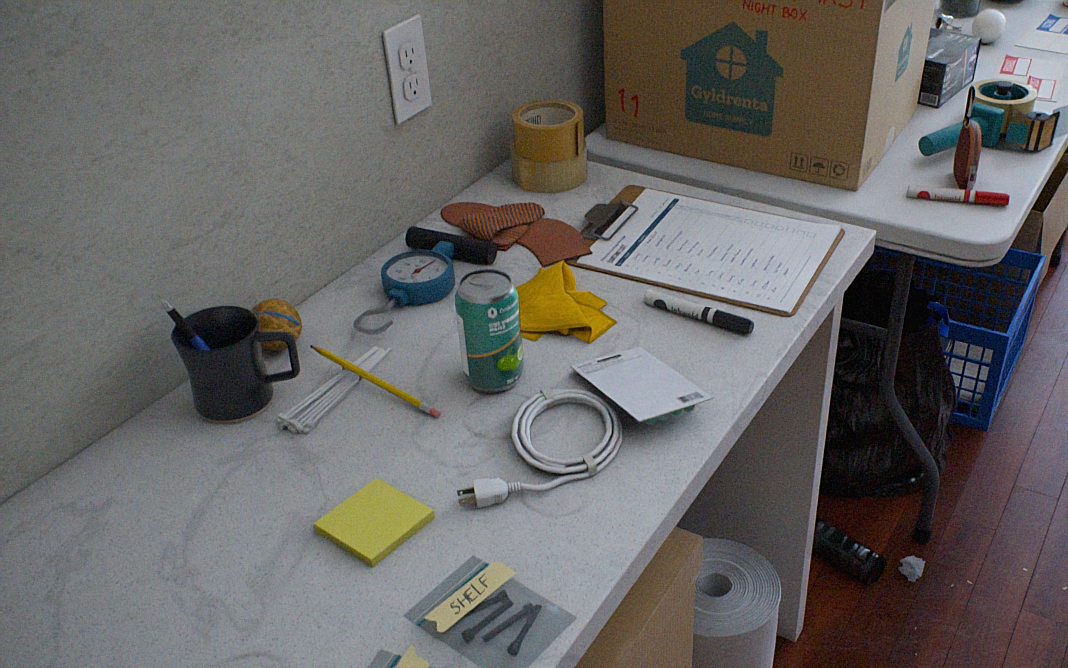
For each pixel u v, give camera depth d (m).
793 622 1.881
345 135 1.321
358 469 1.088
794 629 1.889
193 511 1.043
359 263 1.401
